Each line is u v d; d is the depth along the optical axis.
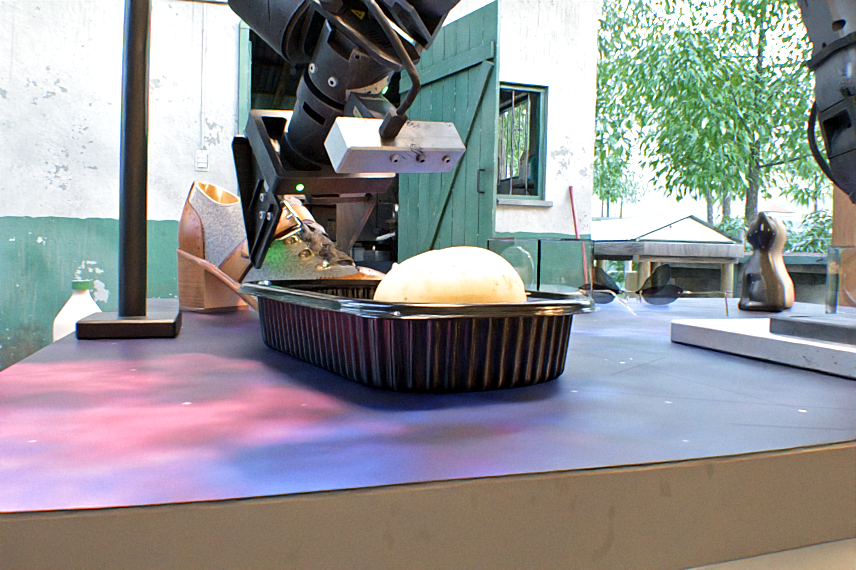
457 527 0.168
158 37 3.490
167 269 3.547
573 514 0.178
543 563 0.175
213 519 0.150
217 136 3.601
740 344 0.388
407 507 0.164
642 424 0.226
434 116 3.541
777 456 0.198
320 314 0.306
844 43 0.360
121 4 3.426
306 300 0.292
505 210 4.148
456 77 3.368
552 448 0.196
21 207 3.317
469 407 0.245
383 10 0.477
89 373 0.296
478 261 0.284
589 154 4.318
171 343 0.396
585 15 4.274
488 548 0.171
